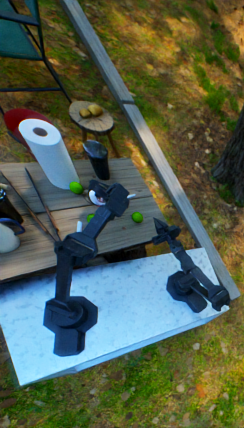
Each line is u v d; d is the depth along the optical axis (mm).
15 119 1434
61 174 885
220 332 1932
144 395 1533
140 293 1087
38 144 753
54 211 914
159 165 1992
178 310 1155
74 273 976
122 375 1502
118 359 1517
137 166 1976
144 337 1043
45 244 868
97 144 921
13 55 1338
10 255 808
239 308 2092
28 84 1713
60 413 1305
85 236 719
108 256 1307
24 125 745
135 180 1124
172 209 2032
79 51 2005
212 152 2466
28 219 864
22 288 878
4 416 1196
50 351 868
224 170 2264
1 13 1175
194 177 2251
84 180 1004
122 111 2052
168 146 2200
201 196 2230
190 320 1172
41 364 845
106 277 1034
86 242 720
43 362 850
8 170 875
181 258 915
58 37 1940
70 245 693
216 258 2019
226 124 2708
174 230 837
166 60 2507
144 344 1497
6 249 787
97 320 971
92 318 957
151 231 1093
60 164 847
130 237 1035
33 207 882
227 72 2968
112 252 991
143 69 2311
